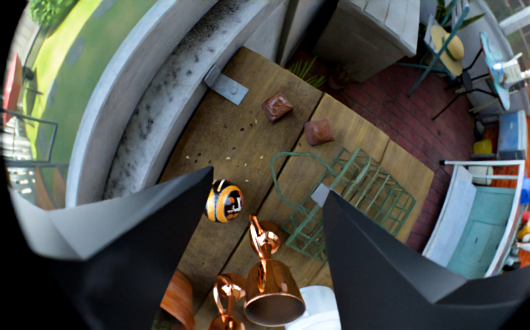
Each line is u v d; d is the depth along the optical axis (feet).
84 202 0.301
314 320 0.417
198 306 0.504
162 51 0.514
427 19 3.791
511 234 1.229
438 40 2.692
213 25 0.620
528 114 2.641
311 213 0.567
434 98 4.399
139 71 0.449
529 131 2.540
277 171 0.696
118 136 0.464
